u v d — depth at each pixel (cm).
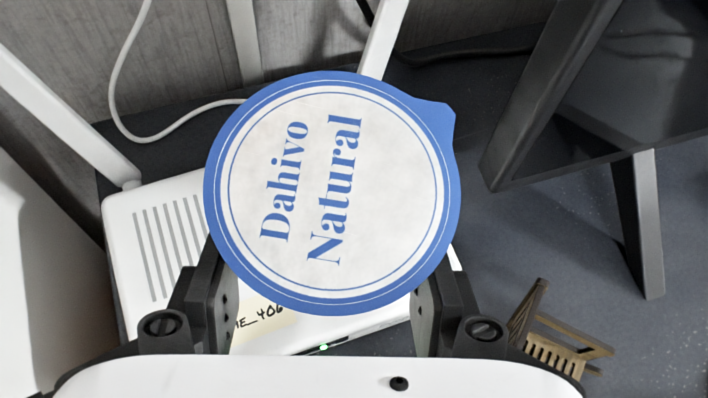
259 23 41.8
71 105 43.6
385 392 10.5
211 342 15.4
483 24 49.6
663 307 36.4
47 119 28.8
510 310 36.1
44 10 35.2
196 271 15.8
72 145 31.3
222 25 40.9
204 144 40.5
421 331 16.9
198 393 10.3
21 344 33.5
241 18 39.3
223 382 10.6
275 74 47.6
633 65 24.0
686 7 21.1
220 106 41.8
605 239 38.2
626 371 34.6
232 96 42.2
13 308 33.8
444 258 16.7
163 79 44.1
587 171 40.4
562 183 39.9
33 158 47.9
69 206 56.3
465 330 14.6
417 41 49.1
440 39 49.8
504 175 31.3
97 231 62.6
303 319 32.1
